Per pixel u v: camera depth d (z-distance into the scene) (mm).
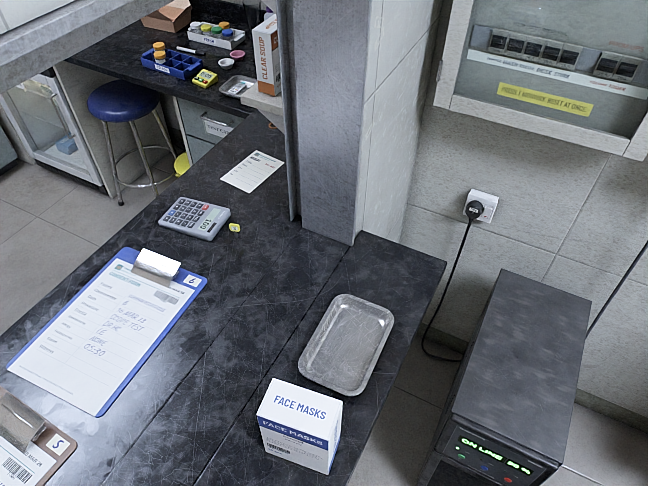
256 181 1254
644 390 1614
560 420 1137
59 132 2771
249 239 1116
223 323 961
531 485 1173
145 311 975
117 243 1107
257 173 1276
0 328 2051
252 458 785
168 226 1130
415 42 1016
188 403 848
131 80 1814
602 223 1279
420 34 1029
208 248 1097
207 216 1142
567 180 1245
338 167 954
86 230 2444
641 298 1377
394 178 1280
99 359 902
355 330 945
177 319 964
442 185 1448
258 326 956
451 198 1464
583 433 1756
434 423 1779
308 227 1130
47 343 925
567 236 1357
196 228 1115
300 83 861
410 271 1051
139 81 1795
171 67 1778
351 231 1065
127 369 888
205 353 915
